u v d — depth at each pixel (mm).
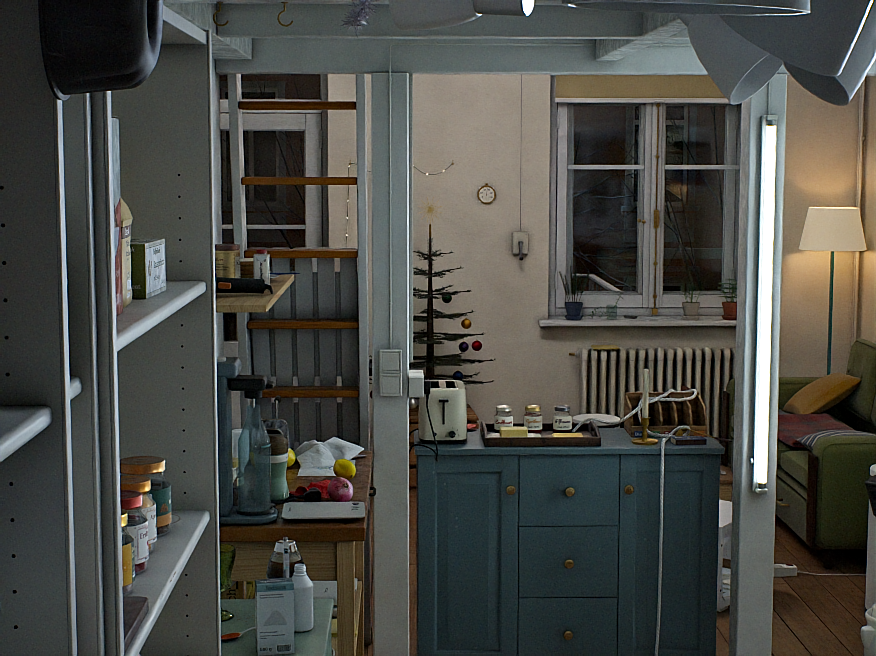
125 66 1221
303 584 3000
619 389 8764
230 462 3934
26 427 1200
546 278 8838
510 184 8769
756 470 4914
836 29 949
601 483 5106
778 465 7419
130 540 1851
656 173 8937
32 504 1294
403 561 4944
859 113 8721
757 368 4875
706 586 5157
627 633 5169
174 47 2185
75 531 1445
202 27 3591
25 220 1266
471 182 8762
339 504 4043
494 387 8904
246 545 3890
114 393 1453
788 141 8781
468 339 8867
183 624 2284
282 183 5042
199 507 2264
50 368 1281
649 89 8780
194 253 2220
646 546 5138
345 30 3843
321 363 5387
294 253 5127
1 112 1256
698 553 5151
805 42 949
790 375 8941
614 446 5111
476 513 5108
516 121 8728
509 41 4779
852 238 8477
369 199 8758
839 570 6669
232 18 3832
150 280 1958
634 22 3859
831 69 967
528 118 8728
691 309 8814
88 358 1427
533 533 5120
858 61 1638
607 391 8870
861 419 8247
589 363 8843
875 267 8552
